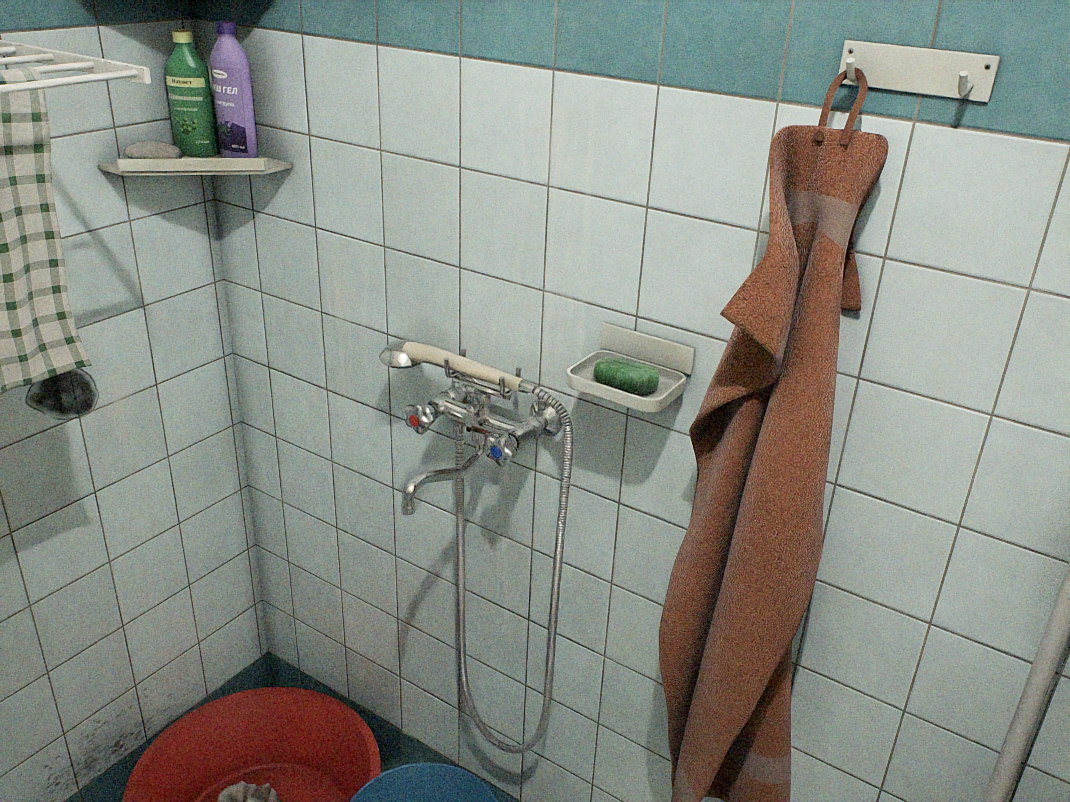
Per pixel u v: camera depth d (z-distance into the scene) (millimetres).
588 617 1530
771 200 979
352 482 1748
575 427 1398
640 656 1497
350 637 1942
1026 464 1052
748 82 1069
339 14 1362
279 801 1909
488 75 1259
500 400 1463
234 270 1714
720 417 1179
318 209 1534
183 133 1517
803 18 1011
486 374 1360
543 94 1223
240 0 1461
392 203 1439
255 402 1827
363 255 1515
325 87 1429
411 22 1297
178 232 1630
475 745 1836
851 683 1290
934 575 1163
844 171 977
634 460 1359
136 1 1447
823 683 1317
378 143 1410
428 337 1501
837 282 1001
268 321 1713
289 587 2003
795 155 994
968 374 1051
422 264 1450
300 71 1445
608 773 1644
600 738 1622
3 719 1615
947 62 946
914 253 1036
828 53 1010
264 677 2169
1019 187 955
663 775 1568
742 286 991
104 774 1843
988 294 1009
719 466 1145
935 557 1154
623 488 1390
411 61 1321
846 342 1117
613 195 1219
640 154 1177
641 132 1165
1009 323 1008
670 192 1173
